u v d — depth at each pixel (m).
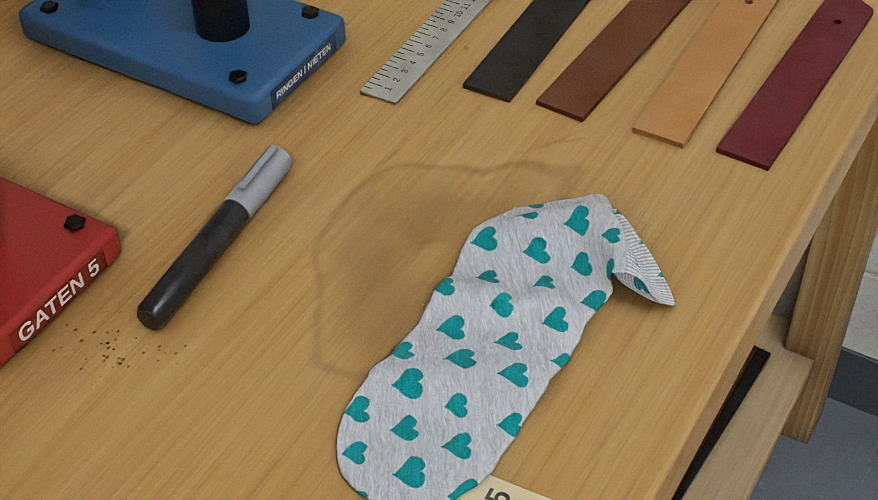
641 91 0.798
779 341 1.625
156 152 0.764
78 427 0.621
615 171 0.746
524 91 0.800
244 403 0.630
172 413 0.626
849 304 1.525
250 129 0.778
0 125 0.785
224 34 0.799
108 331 0.665
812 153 0.754
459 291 0.664
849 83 0.800
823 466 1.683
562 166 0.750
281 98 0.788
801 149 0.757
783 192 0.731
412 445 0.607
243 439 0.614
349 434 0.612
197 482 0.597
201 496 0.592
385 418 0.618
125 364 0.649
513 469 0.600
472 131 0.773
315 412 0.625
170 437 0.616
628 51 0.822
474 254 0.695
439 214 0.723
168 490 0.595
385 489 0.589
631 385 0.634
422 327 0.659
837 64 0.808
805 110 0.777
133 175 0.750
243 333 0.662
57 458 0.608
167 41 0.806
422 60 0.822
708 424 0.658
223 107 0.782
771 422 1.536
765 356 1.600
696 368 0.641
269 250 0.705
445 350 0.644
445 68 0.818
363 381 0.638
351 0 0.873
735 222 0.714
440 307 0.664
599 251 0.672
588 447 0.608
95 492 0.594
